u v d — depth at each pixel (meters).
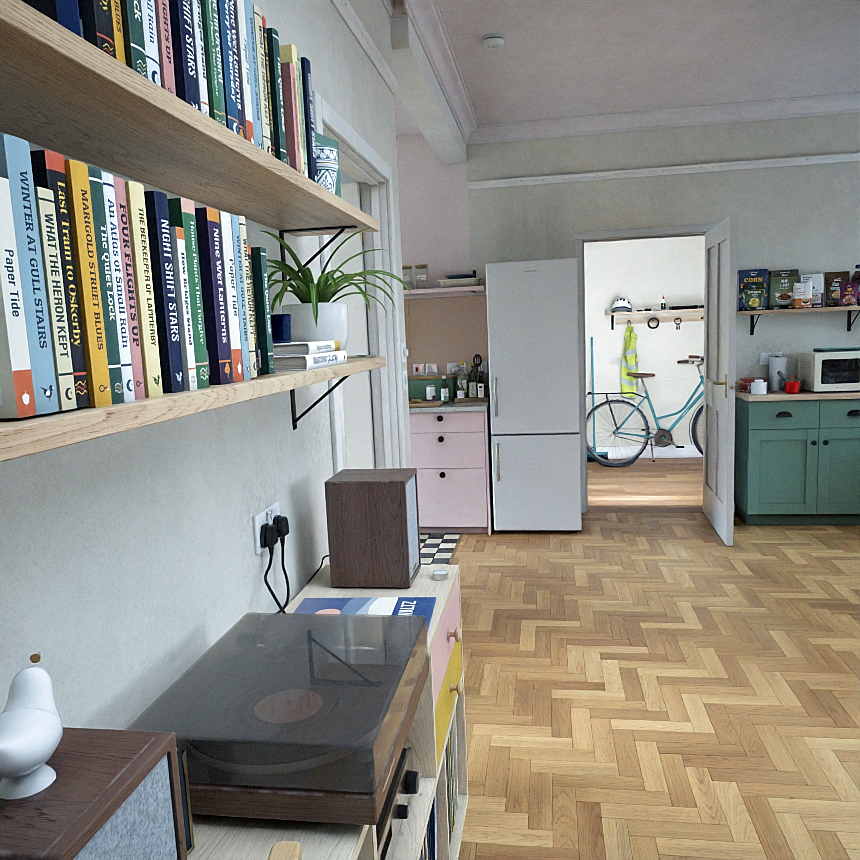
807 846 2.004
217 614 1.418
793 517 5.060
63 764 0.630
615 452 7.834
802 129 5.041
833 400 4.858
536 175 5.348
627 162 5.241
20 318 0.630
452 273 5.540
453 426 5.074
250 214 1.538
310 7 2.072
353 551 1.813
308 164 1.417
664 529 5.102
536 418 4.972
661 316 7.578
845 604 3.653
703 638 3.335
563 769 2.399
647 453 7.784
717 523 4.934
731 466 4.576
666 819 2.137
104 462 1.069
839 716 2.642
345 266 3.023
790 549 4.548
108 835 0.578
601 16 3.496
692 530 5.048
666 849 2.016
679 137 5.166
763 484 5.010
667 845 2.031
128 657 1.119
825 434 4.896
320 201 1.424
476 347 5.587
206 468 1.386
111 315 0.757
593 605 3.784
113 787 0.594
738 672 3.002
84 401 0.717
